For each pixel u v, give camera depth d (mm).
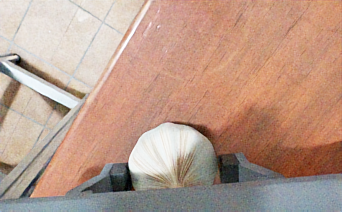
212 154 144
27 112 963
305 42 161
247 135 178
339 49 165
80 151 170
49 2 854
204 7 149
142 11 147
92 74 942
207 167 141
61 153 169
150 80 159
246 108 171
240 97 168
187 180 134
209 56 158
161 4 146
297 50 162
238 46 158
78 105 803
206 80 163
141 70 157
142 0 880
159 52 155
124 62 155
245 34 156
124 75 157
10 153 1008
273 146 182
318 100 175
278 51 161
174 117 169
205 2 148
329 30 160
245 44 158
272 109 173
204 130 173
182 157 135
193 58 158
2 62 769
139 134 170
